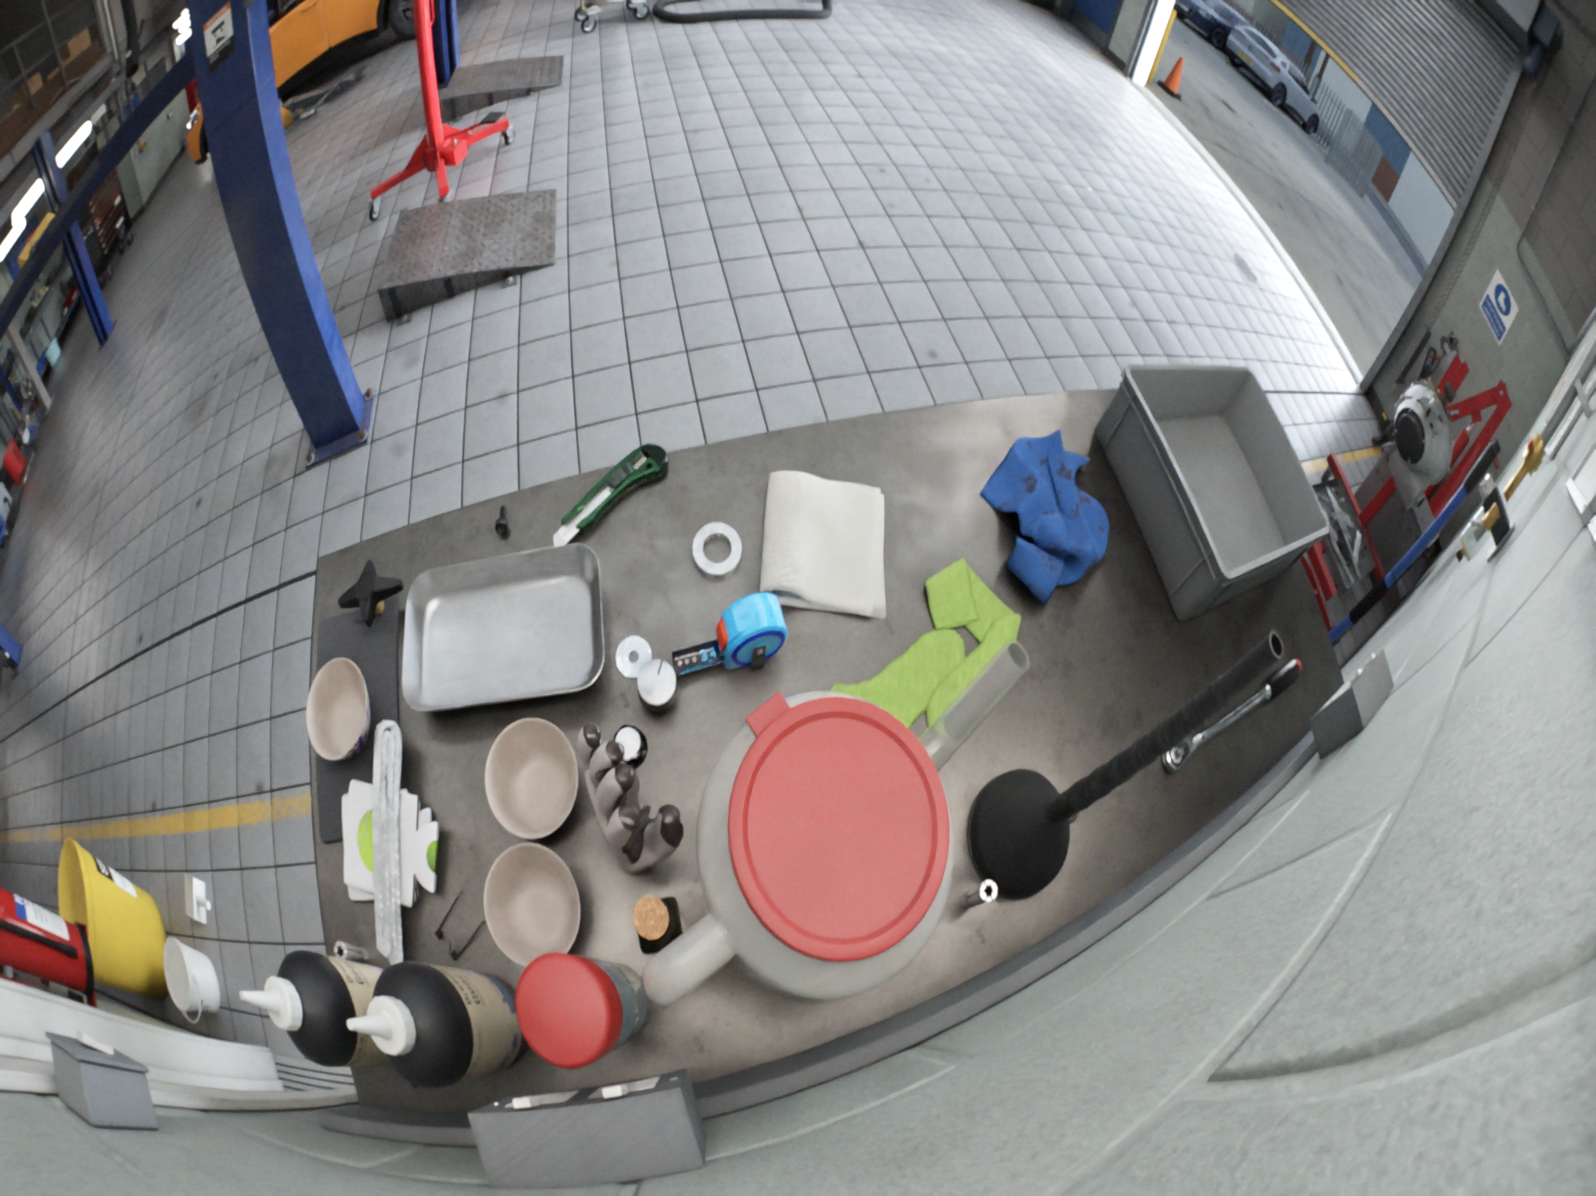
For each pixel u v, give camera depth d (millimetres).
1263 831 467
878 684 689
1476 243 1450
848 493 775
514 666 629
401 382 1858
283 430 1707
